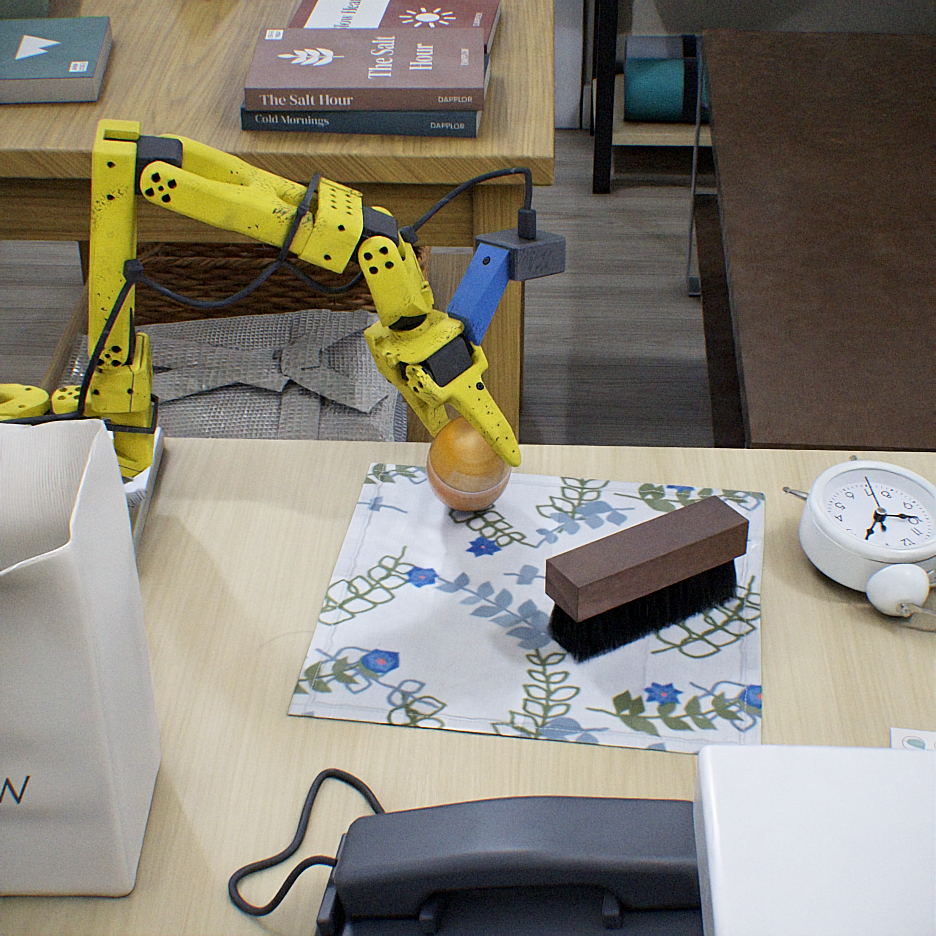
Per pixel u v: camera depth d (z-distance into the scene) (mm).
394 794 983
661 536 1080
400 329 1143
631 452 1264
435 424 1202
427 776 995
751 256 2208
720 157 2452
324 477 1240
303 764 1003
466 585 1135
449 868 840
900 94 2634
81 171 1613
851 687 1056
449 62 1651
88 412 1156
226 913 913
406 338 1144
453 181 1603
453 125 1613
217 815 971
